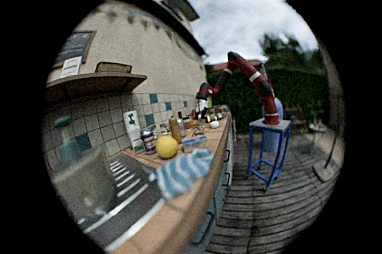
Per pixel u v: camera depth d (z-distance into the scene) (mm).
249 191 742
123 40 377
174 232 63
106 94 388
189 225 76
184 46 1479
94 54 195
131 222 63
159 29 760
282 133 457
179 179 155
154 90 819
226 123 669
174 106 1068
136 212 90
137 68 607
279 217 219
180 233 61
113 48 327
